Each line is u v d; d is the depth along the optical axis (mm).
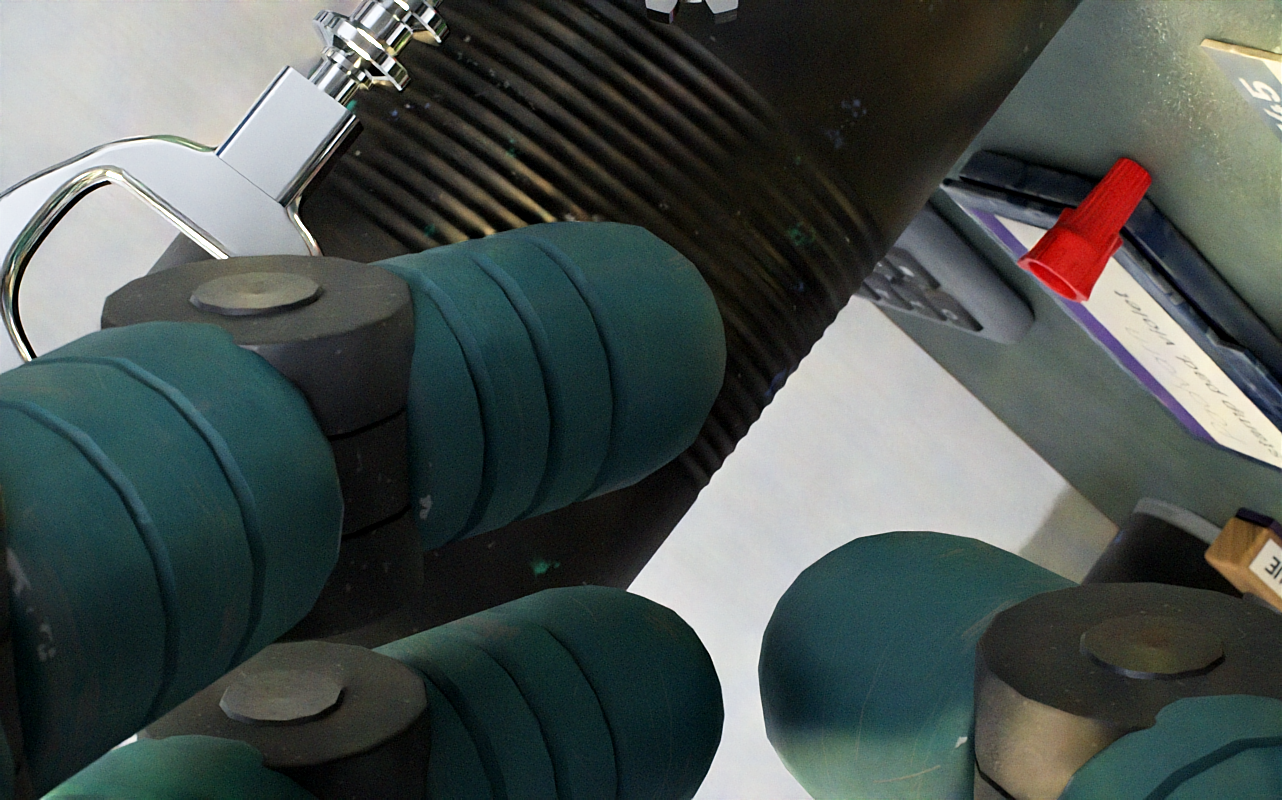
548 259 222
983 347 835
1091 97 539
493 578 404
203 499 183
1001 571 242
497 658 232
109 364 190
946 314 748
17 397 182
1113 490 896
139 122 805
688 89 401
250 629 192
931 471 939
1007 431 948
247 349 197
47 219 282
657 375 224
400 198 400
